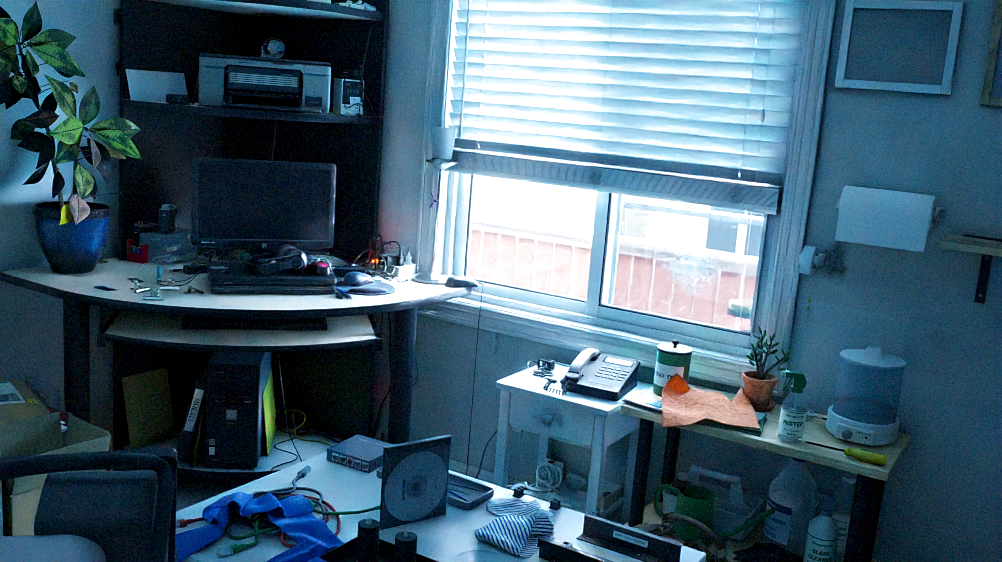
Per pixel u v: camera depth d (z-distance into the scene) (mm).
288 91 3119
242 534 1453
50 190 3033
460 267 3429
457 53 3226
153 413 3306
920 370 2549
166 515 244
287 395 3642
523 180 3127
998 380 2449
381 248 3353
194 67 3340
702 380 2887
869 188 2484
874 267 2581
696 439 2921
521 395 2831
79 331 2882
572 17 2982
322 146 3476
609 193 3049
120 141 2910
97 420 3332
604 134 2979
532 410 2816
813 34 2580
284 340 2828
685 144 2845
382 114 3329
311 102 3126
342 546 1389
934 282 2503
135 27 3107
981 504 2506
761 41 2683
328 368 3510
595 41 2941
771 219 2779
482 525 1551
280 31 3518
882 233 2442
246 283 2844
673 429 2850
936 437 2547
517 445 3278
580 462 3152
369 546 1359
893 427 2444
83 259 2935
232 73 3068
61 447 2651
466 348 3343
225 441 3130
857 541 2369
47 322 3101
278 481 1658
